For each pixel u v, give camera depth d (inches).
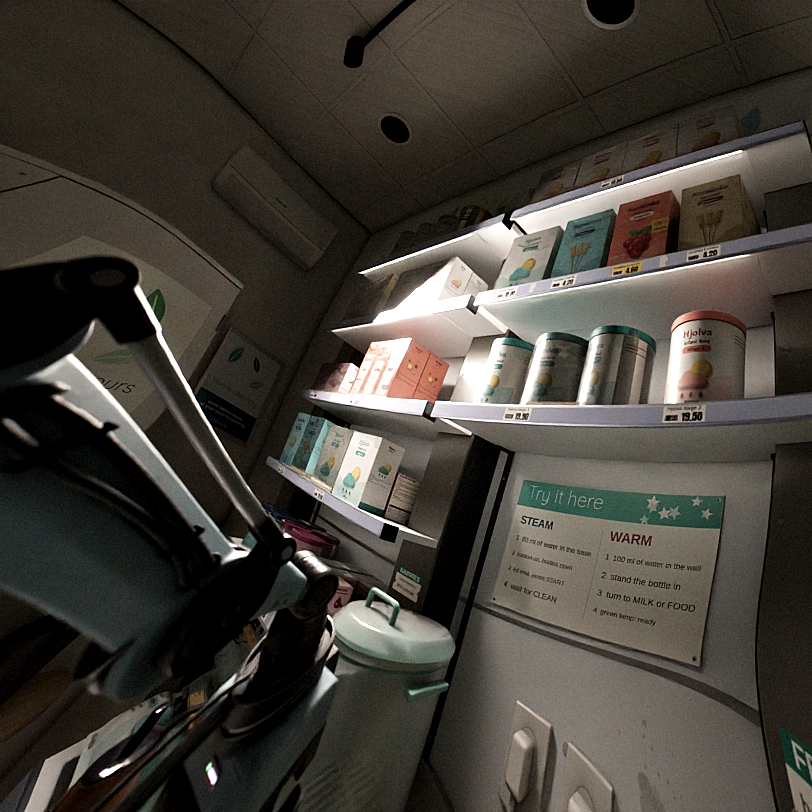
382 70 67.73
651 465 30.78
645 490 29.64
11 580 7.32
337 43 63.99
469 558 32.70
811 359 25.19
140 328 7.18
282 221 81.36
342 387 46.41
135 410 41.90
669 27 53.65
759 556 22.04
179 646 8.41
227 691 10.86
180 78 68.13
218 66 70.81
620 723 19.09
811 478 20.50
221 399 66.69
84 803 14.67
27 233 39.16
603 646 22.40
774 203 35.12
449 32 60.27
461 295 48.90
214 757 11.10
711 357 24.12
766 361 31.10
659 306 33.73
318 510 47.48
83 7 60.82
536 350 32.95
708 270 29.06
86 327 7.18
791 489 20.77
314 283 92.60
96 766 15.13
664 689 19.08
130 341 7.09
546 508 32.48
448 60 64.43
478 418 29.50
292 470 39.11
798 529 18.96
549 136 73.15
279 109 78.80
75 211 41.33
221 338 69.89
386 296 55.12
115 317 6.89
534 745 20.19
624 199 40.74
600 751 18.88
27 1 57.65
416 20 59.20
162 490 8.17
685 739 17.55
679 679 19.03
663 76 59.86
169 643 8.53
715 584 22.20
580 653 22.67
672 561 24.62
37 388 6.81
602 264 35.03
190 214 67.72
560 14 55.33
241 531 56.26
